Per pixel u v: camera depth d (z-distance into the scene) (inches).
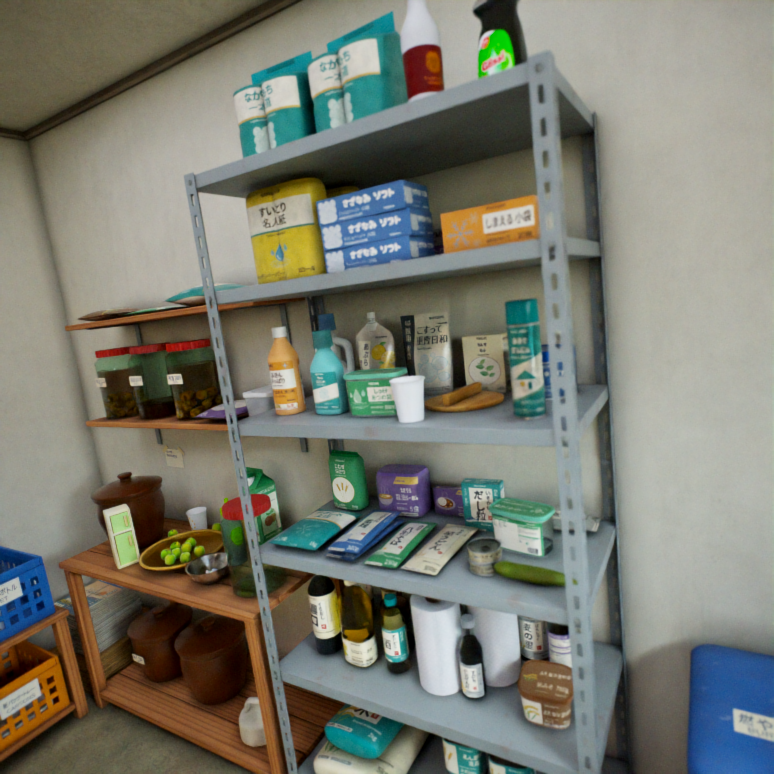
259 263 53.30
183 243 77.36
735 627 50.42
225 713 74.68
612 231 48.87
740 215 43.86
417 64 41.67
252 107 50.57
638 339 49.60
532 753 44.68
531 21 48.73
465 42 52.00
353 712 62.16
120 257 85.23
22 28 60.74
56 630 78.65
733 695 43.71
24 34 61.97
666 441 50.16
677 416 49.26
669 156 45.50
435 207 56.96
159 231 79.41
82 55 68.15
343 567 51.09
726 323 45.87
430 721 49.36
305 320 68.93
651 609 54.05
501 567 44.82
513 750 45.26
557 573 43.44
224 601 62.73
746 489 47.64
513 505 50.66
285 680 58.74
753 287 44.40
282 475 76.77
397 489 60.28
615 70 46.21
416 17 41.31
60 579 94.67
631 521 53.28
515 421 41.62
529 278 53.50
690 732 41.35
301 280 46.48
